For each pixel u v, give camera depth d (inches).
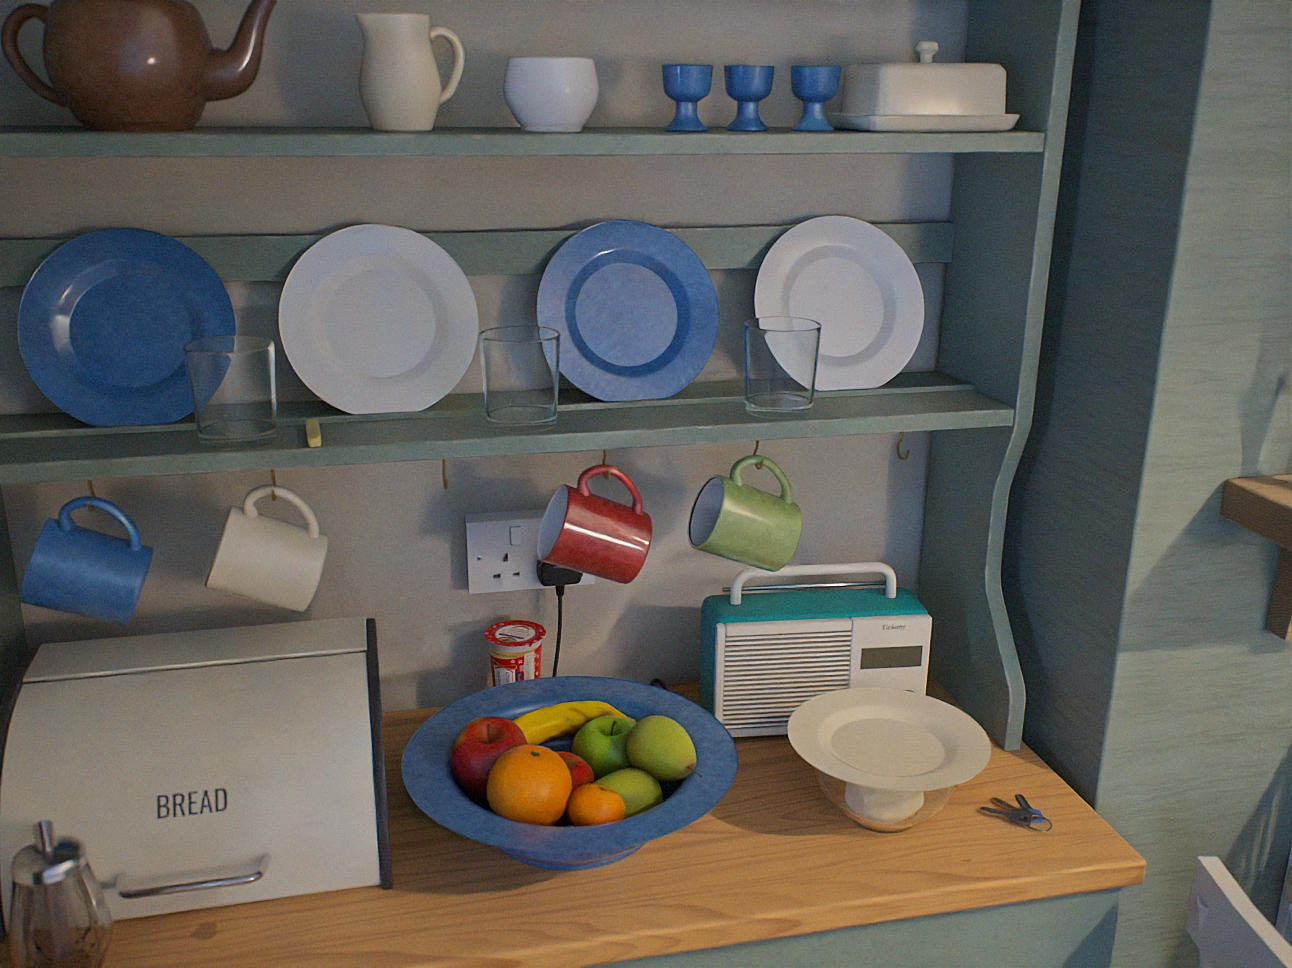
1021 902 46.43
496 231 50.88
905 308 54.28
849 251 54.09
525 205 51.93
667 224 53.55
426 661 57.41
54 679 45.78
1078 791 52.44
